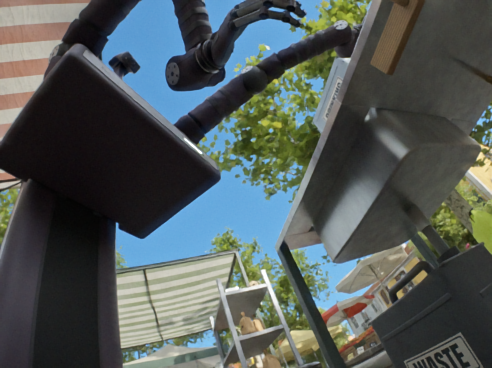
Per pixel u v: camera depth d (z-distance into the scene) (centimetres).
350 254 64.6
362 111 48.9
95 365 38.1
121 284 323.0
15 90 125.9
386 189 48.3
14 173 45.7
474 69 51.1
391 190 49.4
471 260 44.4
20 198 47.2
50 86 38.6
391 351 53.9
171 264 330.6
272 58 86.4
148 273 329.0
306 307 62.2
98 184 56.0
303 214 66.2
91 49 57.2
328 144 52.0
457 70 49.5
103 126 47.6
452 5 37.7
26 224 42.7
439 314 43.1
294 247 76.9
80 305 43.3
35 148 44.5
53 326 36.1
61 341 35.7
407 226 66.9
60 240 47.7
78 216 55.8
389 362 72.7
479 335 35.5
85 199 57.3
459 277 41.1
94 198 58.1
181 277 362.7
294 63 88.0
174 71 51.3
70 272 45.7
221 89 85.1
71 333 38.2
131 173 57.5
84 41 54.5
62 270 44.3
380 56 35.0
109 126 48.1
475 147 51.5
